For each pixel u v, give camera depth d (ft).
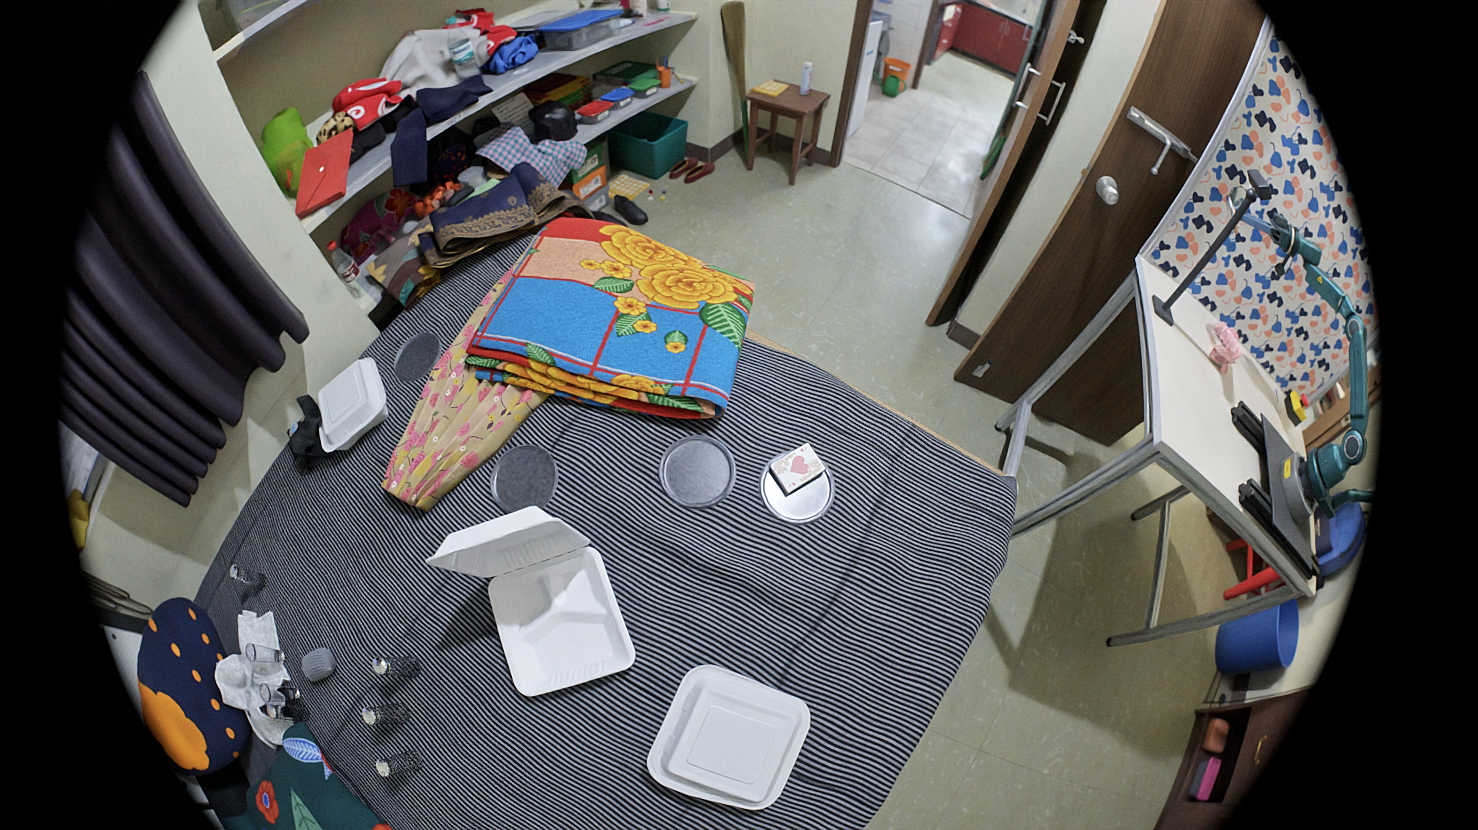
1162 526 3.406
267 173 1.877
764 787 1.651
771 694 1.996
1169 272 2.322
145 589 1.325
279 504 2.485
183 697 0.896
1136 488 4.329
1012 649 3.487
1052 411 4.732
